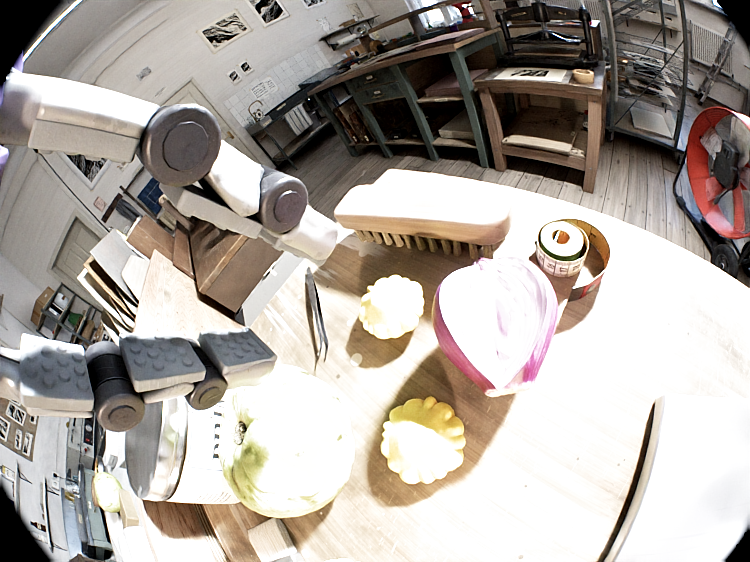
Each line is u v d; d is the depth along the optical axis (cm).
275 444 9.8
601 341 12.4
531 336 10.3
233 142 303.3
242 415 12.0
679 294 10.3
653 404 8.6
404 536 10.9
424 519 11.3
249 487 9.0
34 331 92.7
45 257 127.8
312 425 10.9
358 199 23.8
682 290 10.2
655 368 9.5
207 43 191.1
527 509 9.3
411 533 10.9
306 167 312.7
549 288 10.5
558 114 128.5
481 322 12.5
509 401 13.4
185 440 12.0
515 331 11.1
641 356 10.4
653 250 12.8
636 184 100.4
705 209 59.5
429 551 9.8
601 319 13.0
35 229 102.2
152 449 10.2
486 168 160.9
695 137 49.3
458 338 11.5
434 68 152.0
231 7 174.6
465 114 171.1
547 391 12.7
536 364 10.1
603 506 7.1
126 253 59.2
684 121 93.0
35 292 113.9
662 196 87.6
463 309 12.6
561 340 13.8
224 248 85.3
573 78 72.7
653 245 12.9
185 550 10.6
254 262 91.1
